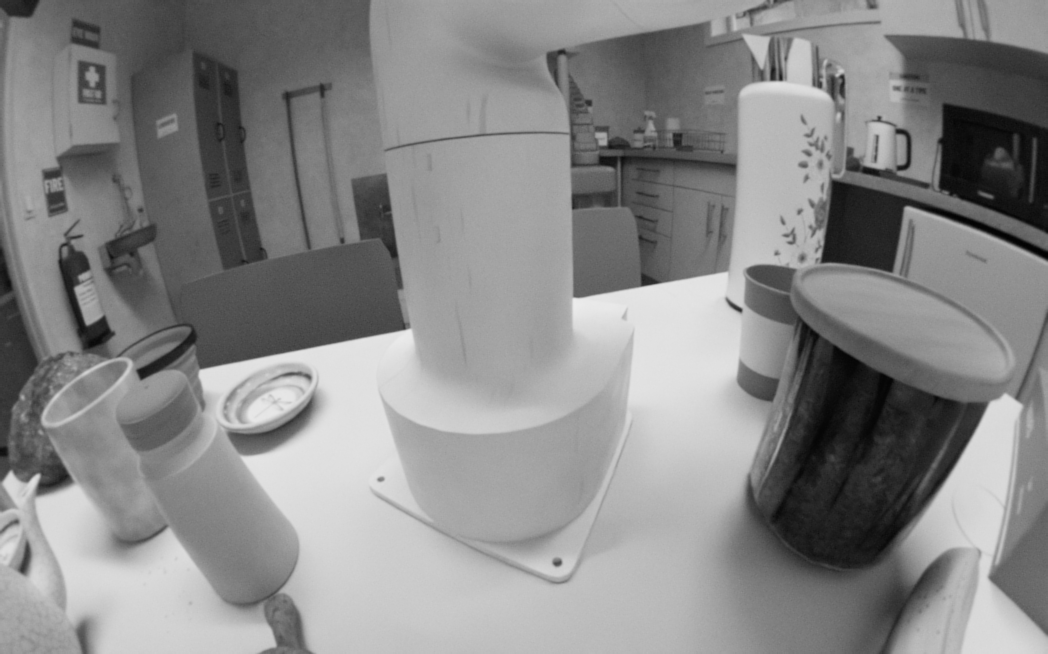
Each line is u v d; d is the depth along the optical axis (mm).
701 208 1691
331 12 1824
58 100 543
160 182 1353
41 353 620
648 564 148
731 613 117
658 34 2300
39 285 609
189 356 240
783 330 214
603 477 189
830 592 108
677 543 156
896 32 631
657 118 2629
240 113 1867
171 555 132
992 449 122
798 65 251
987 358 67
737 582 129
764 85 276
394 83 113
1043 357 286
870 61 952
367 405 276
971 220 666
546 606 135
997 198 431
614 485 196
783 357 222
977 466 120
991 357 67
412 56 107
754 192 325
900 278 137
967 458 130
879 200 1147
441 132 112
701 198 1675
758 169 312
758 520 157
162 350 260
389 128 122
